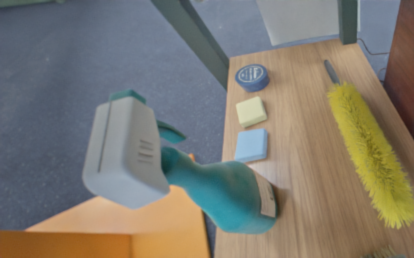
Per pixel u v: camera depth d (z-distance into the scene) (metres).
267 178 0.379
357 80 0.545
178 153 0.169
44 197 0.564
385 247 0.314
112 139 0.130
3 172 0.606
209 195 0.205
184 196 0.559
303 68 0.573
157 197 0.140
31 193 0.570
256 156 0.387
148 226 0.513
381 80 0.863
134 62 0.926
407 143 0.428
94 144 0.128
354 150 0.348
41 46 0.992
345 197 0.359
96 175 0.118
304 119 0.463
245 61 0.589
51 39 1.030
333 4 0.598
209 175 0.204
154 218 0.525
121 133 0.133
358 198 0.359
